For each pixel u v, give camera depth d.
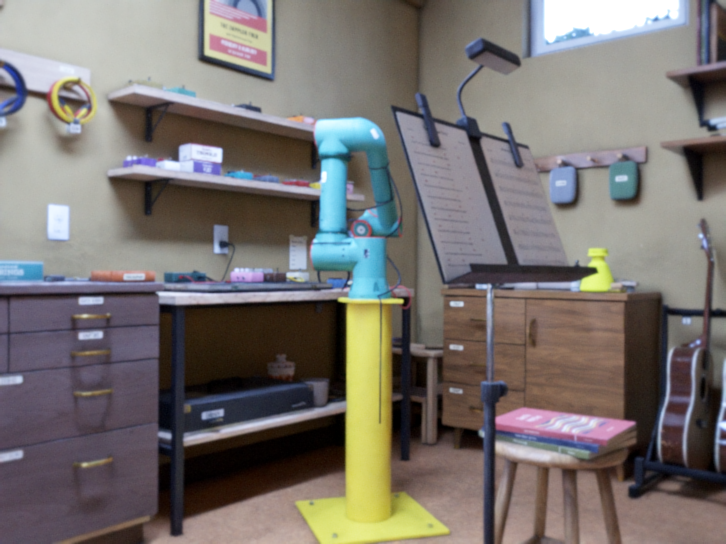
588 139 3.391
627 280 3.267
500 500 1.690
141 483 2.177
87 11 2.525
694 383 2.719
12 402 1.881
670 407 2.731
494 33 3.725
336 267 2.459
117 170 2.537
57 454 1.976
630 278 3.258
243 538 2.276
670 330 3.143
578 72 3.424
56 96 2.352
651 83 3.200
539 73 3.557
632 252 3.253
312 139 3.333
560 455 1.555
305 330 3.366
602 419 1.737
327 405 2.957
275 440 3.220
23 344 1.902
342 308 3.489
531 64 3.586
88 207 2.533
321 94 3.438
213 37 2.926
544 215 1.462
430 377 3.519
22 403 1.901
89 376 2.046
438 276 3.949
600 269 2.983
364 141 2.458
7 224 2.320
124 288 2.120
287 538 2.279
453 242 1.159
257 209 3.134
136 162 2.539
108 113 2.589
